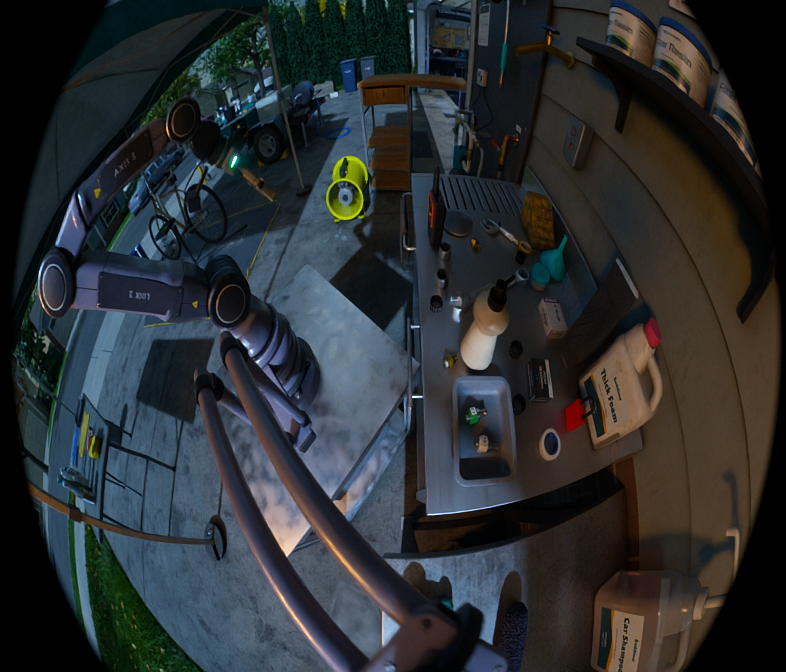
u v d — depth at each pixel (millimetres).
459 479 332
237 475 116
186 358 1502
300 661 618
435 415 412
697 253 111
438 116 3701
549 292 528
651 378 210
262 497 491
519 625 196
